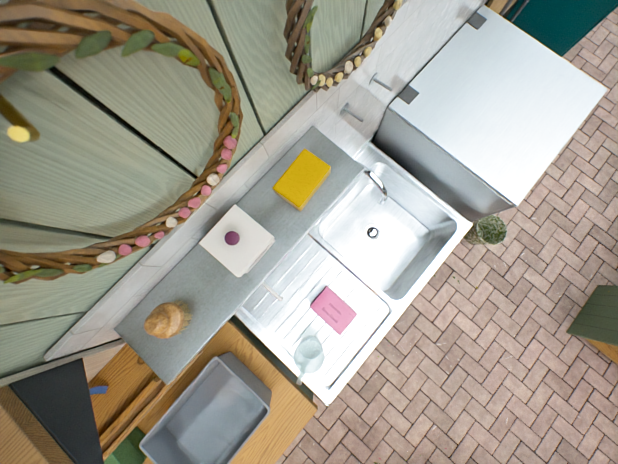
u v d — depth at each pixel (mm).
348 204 1473
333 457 1828
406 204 1433
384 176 1366
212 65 246
